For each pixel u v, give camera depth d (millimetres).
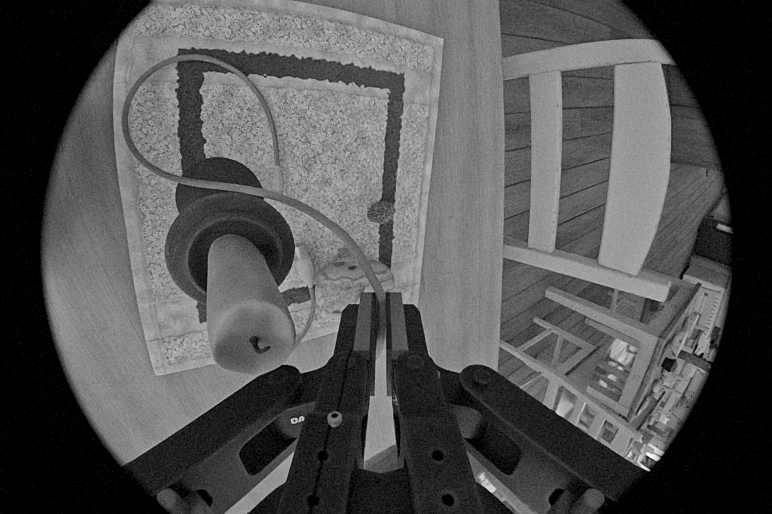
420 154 280
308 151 229
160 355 214
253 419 69
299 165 228
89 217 170
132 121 166
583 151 1747
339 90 226
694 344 2991
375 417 363
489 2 273
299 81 210
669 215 3116
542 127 456
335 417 63
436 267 340
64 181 155
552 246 521
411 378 82
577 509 51
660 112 321
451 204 323
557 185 477
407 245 304
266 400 74
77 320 179
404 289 319
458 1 256
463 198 330
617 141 378
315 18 201
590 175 1866
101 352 193
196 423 66
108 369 199
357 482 57
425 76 259
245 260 68
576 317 2387
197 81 178
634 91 336
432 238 324
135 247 187
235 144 202
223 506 65
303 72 209
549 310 2087
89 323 185
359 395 77
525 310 1916
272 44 193
